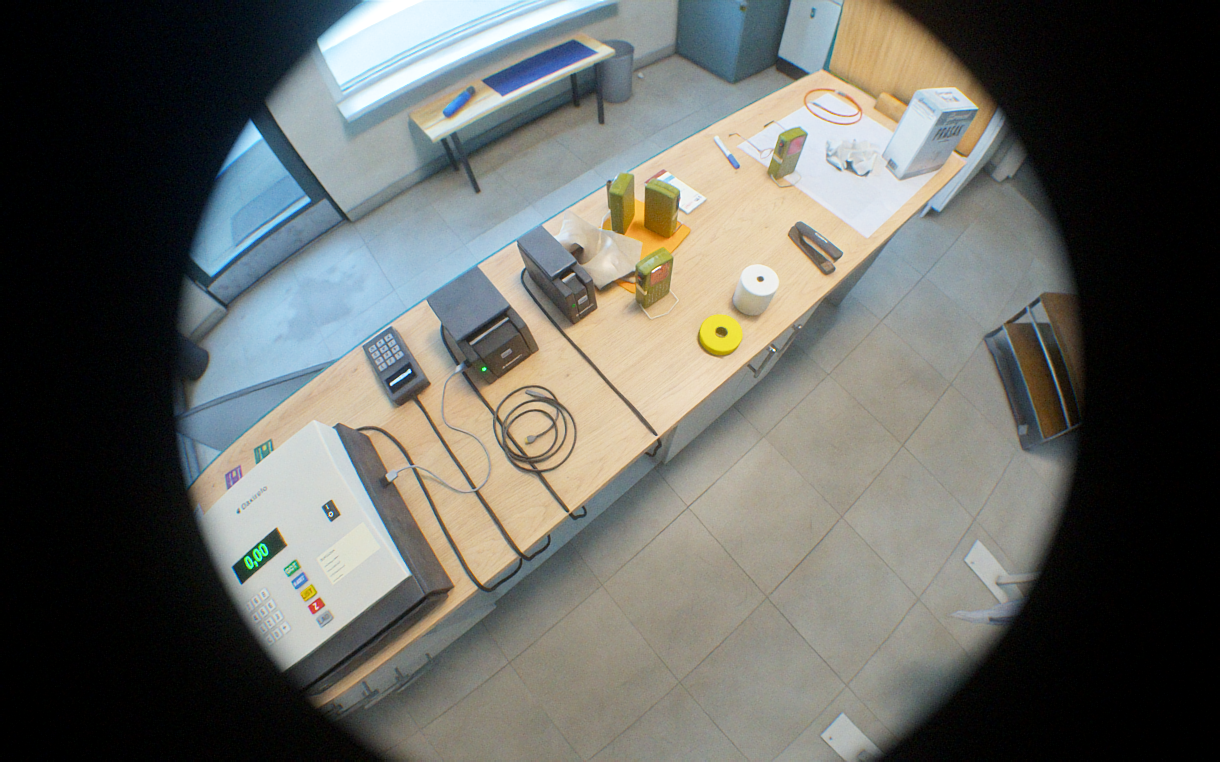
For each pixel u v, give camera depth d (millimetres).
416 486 742
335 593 553
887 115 1166
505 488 739
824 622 1406
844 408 1740
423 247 2157
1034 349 1659
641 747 1257
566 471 749
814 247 913
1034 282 2010
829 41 2321
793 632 1398
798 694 1310
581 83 2621
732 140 1110
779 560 1503
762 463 1654
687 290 905
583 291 800
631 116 2570
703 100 2636
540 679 1355
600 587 1481
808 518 1562
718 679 1344
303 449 610
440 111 1961
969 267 2045
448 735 1267
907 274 2025
